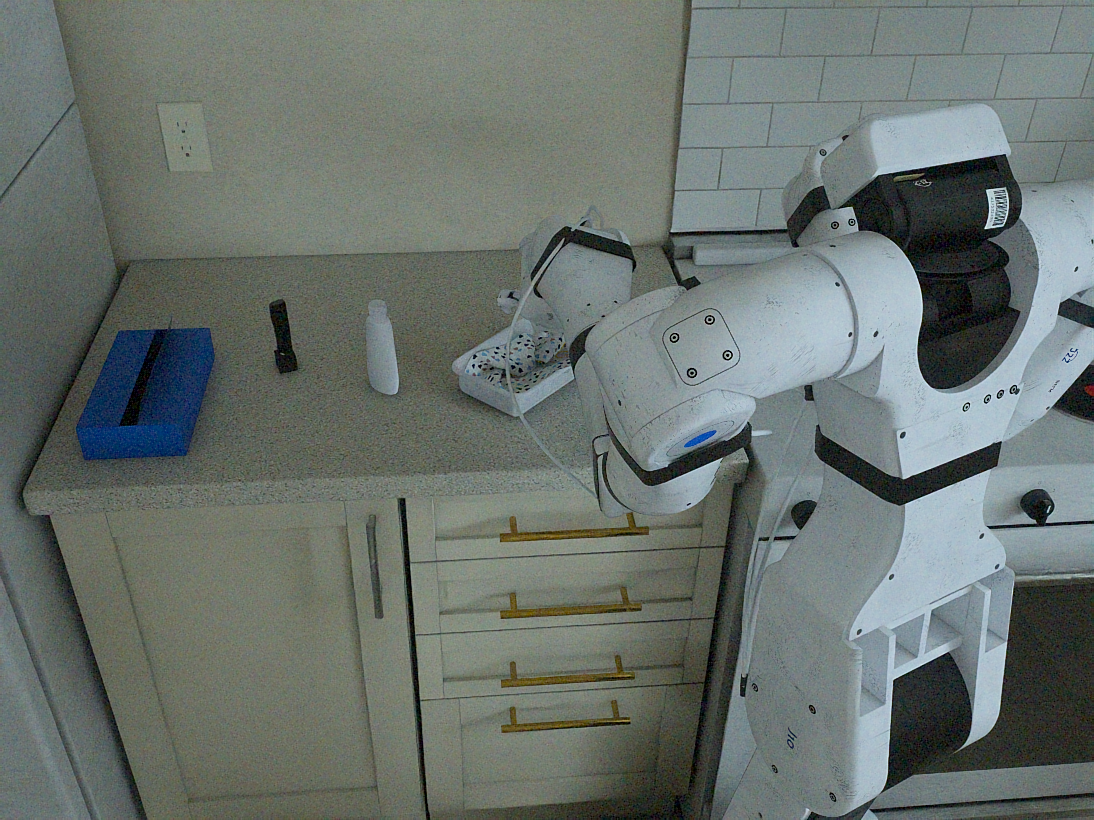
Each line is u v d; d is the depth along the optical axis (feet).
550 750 5.810
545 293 3.917
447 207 5.981
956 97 5.857
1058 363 3.205
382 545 4.828
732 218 6.148
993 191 2.658
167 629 5.035
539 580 5.079
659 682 5.537
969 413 2.850
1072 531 4.777
